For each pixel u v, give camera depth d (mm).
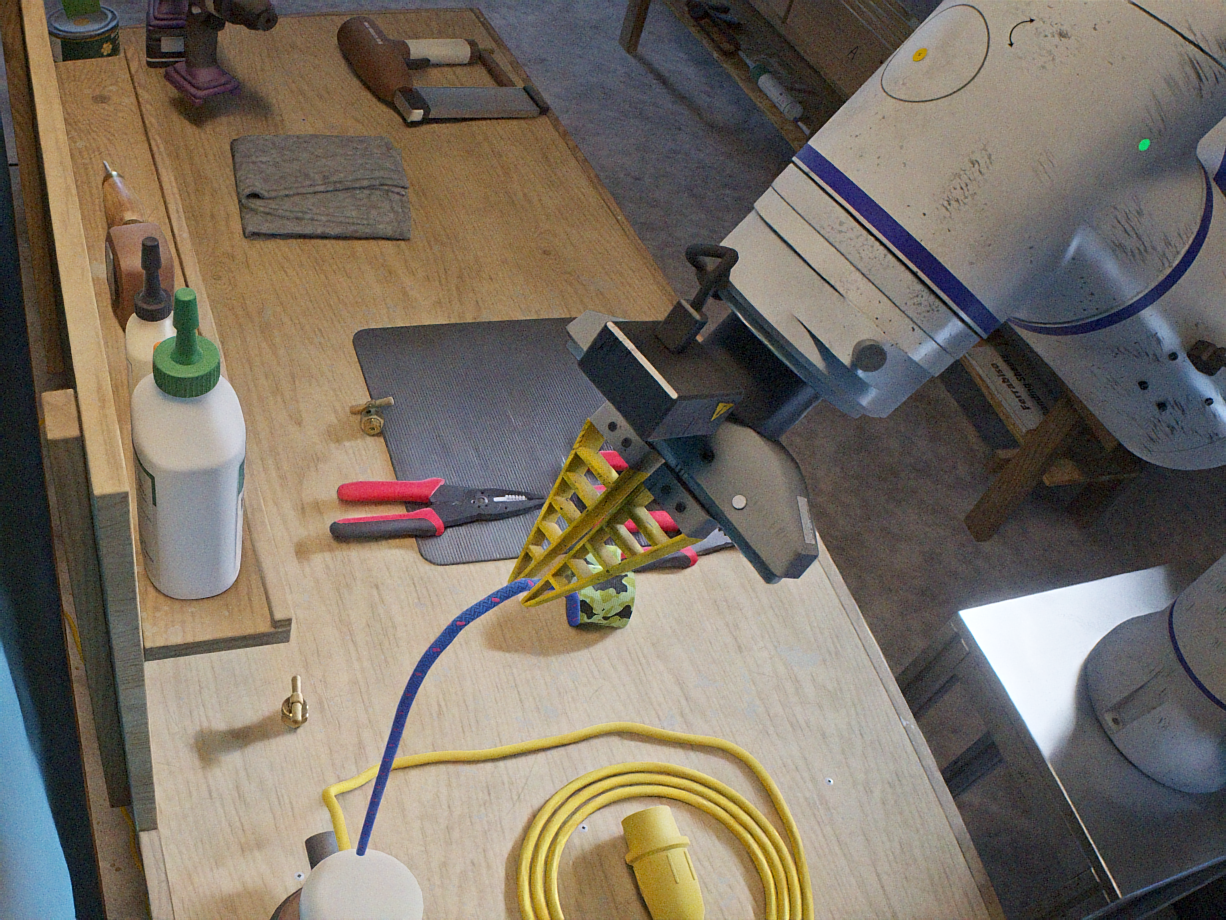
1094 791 946
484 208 1389
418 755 980
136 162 967
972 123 320
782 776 978
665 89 3091
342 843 827
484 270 1323
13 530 917
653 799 967
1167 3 274
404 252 1338
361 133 1474
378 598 1074
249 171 1364
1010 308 359
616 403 396
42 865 685
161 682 1026
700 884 926
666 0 2975
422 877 932
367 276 1313
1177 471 2345
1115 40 286
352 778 959
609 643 1050
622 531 483
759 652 1046
